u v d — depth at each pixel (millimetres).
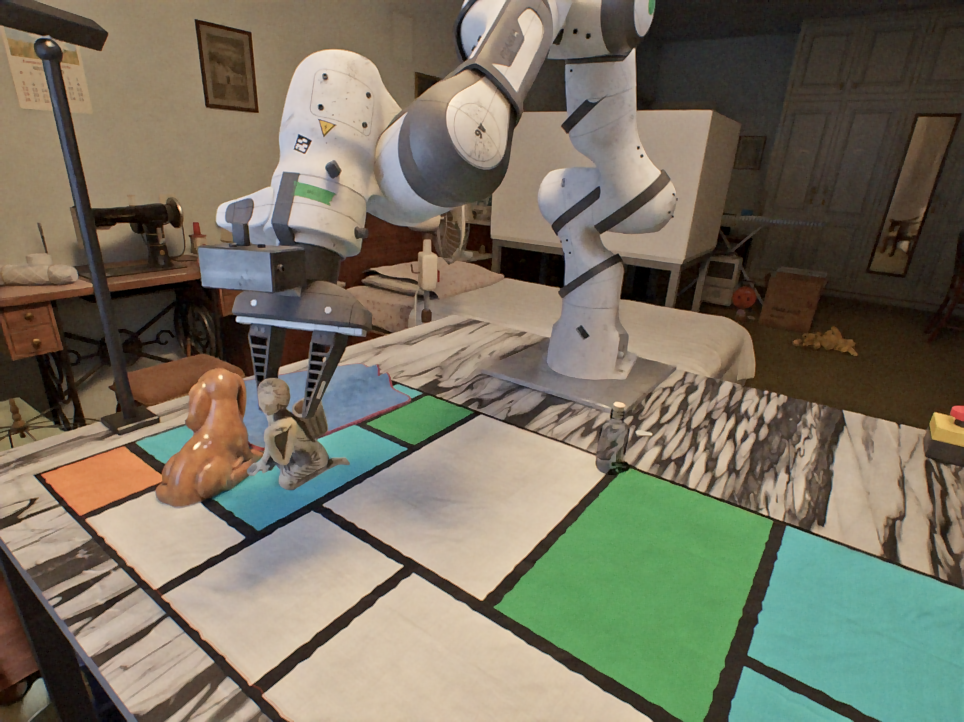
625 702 421
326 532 596
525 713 408
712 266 5216
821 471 771
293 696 413
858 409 3070
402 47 3329
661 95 6978
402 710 406
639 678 441
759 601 527
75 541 564
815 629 497
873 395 3284
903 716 419
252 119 2661
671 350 2160
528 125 3214
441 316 2554
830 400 3178
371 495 665
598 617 500
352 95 469
